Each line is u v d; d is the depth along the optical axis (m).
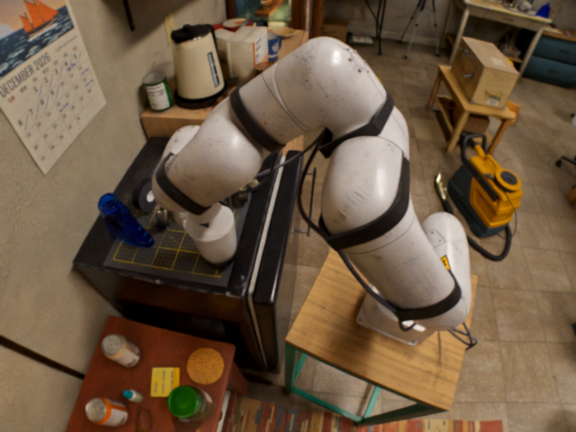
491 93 1.784
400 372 0.535
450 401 0.494
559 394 1.124
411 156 2.148
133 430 0.652
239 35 0.924
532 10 2.656
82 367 0.758
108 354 0.665
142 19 0.833
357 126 0.288
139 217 0.741
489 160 1.587
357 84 0.264
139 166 0.863
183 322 0.840
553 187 1.977
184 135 0.396
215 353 0.783
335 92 0.263
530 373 1.200
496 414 1.105
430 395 0.504
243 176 0.326
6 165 0.486
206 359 0.773
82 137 0.698
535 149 2.257
